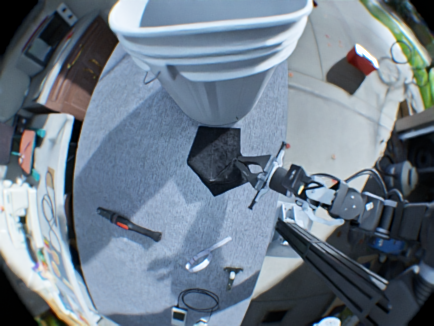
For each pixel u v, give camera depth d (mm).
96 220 437
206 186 432
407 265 972
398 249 597
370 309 78
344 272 195
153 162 451
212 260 427
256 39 133
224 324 399
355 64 1193
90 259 423
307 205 277
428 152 707
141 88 471
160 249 430
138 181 447
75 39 391
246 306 408
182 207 440
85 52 541
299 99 1214
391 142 1172
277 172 329
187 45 131
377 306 70
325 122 1197
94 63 667
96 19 457
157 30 102
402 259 487
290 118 1201
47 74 334
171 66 169
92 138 461
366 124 1194
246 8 253
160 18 236
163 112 462
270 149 450
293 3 153
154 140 456
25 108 373
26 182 439
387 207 196
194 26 102
